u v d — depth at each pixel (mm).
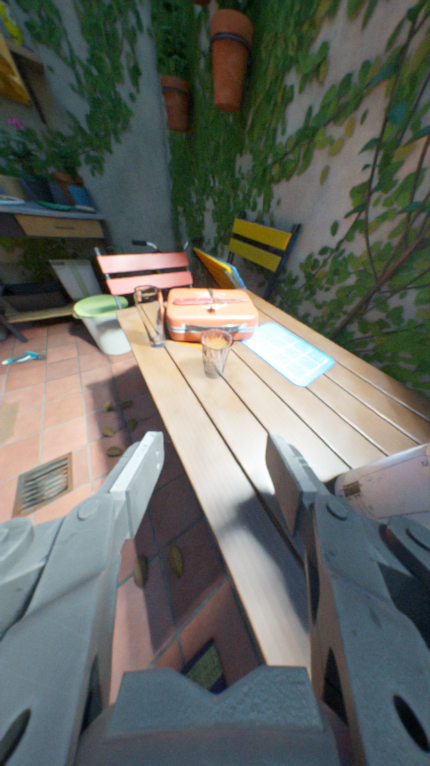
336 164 607
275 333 545
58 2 1018
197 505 799
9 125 1110
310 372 434
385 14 483
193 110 1063
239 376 408
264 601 189
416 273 534
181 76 1071
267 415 342
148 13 1134
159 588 637
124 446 947
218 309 458
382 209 551
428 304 534
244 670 558
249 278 1116
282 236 774
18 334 1383
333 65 564
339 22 541
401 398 404
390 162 513
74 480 828
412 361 600
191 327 428
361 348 710
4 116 1092
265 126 755
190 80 1018
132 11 1110
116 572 54
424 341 561
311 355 483
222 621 605
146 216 1631
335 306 738
